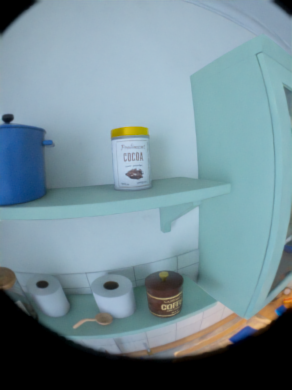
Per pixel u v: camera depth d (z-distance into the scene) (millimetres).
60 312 297
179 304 351
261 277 321
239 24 719
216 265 494
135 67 508
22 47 360
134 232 509
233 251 430
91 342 410
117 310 333
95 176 470
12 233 366
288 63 337
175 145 557
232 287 411
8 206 217
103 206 274
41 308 275
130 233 504
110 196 319
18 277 346
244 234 398
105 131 479
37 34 375
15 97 373
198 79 536
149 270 517
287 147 311
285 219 318
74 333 238
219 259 483
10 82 360
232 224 442
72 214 255
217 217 501
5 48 330
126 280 413
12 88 366
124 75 496
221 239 481
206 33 622
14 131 230
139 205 296
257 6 558
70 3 403
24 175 250
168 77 550
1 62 334
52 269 408
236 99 404
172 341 563
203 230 566
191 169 579
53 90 419
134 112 509
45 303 279
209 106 506
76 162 451
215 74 459
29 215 226
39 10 357
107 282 400
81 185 455
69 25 417
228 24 689
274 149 322
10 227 365
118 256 489
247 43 325
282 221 312
